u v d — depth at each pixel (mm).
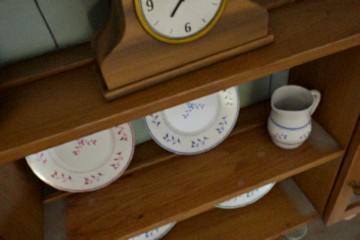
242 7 361
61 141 347
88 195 593
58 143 348
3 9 421
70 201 589
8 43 452
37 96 398
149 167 621
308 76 618
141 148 662
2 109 388
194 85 367
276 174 567
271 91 708
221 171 589
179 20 339
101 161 598
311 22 433
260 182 560
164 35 344
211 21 354
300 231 1036
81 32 477
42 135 341
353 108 523
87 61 433
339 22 423
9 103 395
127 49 338
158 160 621
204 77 376
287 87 582
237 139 641
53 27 458
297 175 813
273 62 379
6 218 439
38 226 535
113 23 358
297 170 574
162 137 604
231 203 807
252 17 375
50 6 438
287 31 425
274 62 379
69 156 580
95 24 476
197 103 611
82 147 581
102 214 558
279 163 583
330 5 461
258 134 643
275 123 576
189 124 619
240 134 650
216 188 563
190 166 608
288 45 400
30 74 423
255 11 371
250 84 671
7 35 444
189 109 610
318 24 427
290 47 396
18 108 385
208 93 374
